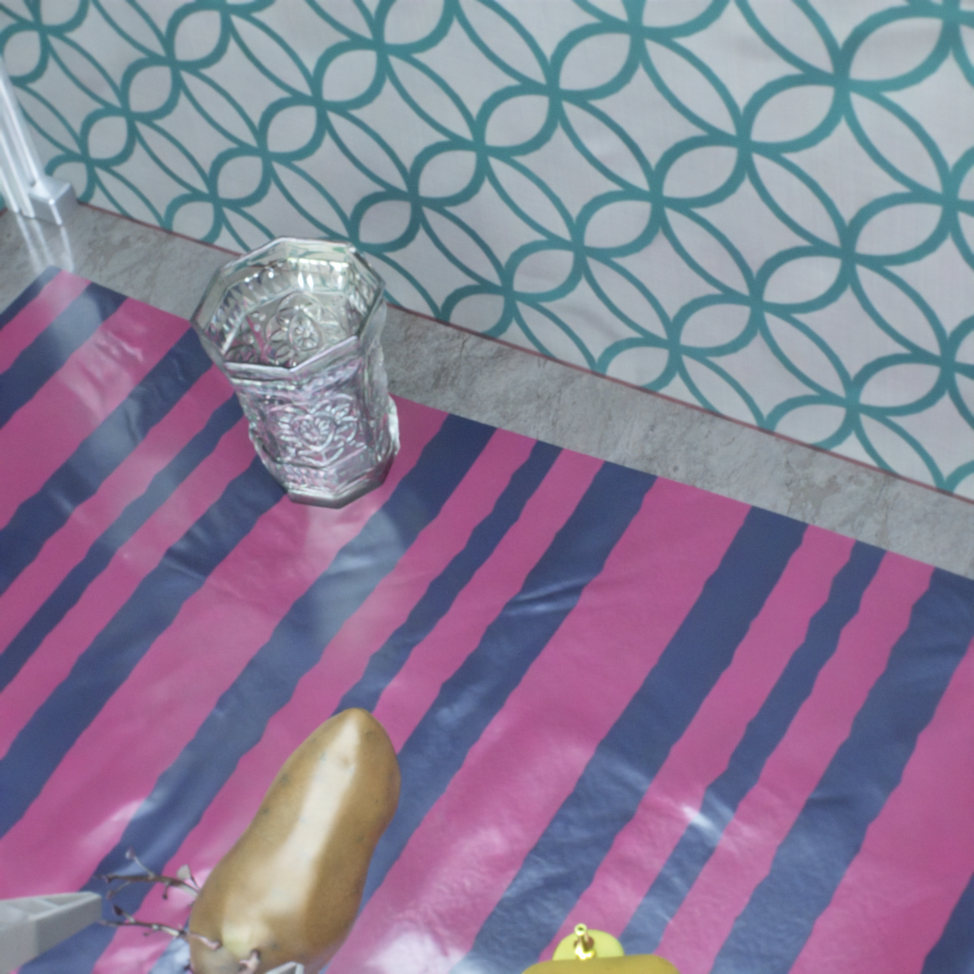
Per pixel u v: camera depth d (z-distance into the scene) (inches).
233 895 27.07
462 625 35.65
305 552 37.26
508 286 38.58
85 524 38.45
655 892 31.67
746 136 32.36
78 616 37.05
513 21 33.35
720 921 31.17
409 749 34.12
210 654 36.04
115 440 39.84
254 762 34.38
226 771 34.33
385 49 35.58
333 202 39.67
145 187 42.90
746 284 34.90
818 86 30.76
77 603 37.25
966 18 28.27
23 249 44.14
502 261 38.13
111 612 37.00
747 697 33.80
